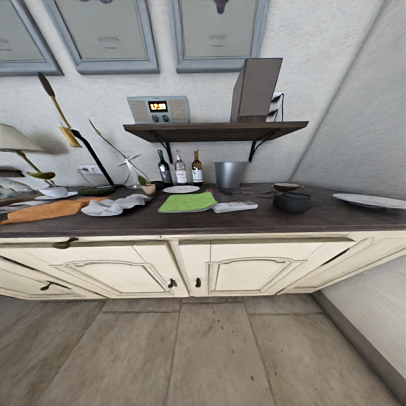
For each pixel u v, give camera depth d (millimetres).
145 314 646
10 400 411
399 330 396
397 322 400
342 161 540
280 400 403
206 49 460
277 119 622
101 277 418
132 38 441
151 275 426
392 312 410
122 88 536
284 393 415
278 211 314
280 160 769
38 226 256
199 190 613
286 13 416
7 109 580
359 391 416
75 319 630
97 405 400
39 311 668
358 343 505
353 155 500
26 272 368
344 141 530
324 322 599
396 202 325
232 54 469
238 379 444
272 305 676
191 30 431
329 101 576
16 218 286
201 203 377
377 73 425
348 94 510
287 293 738
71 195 511
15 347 534
